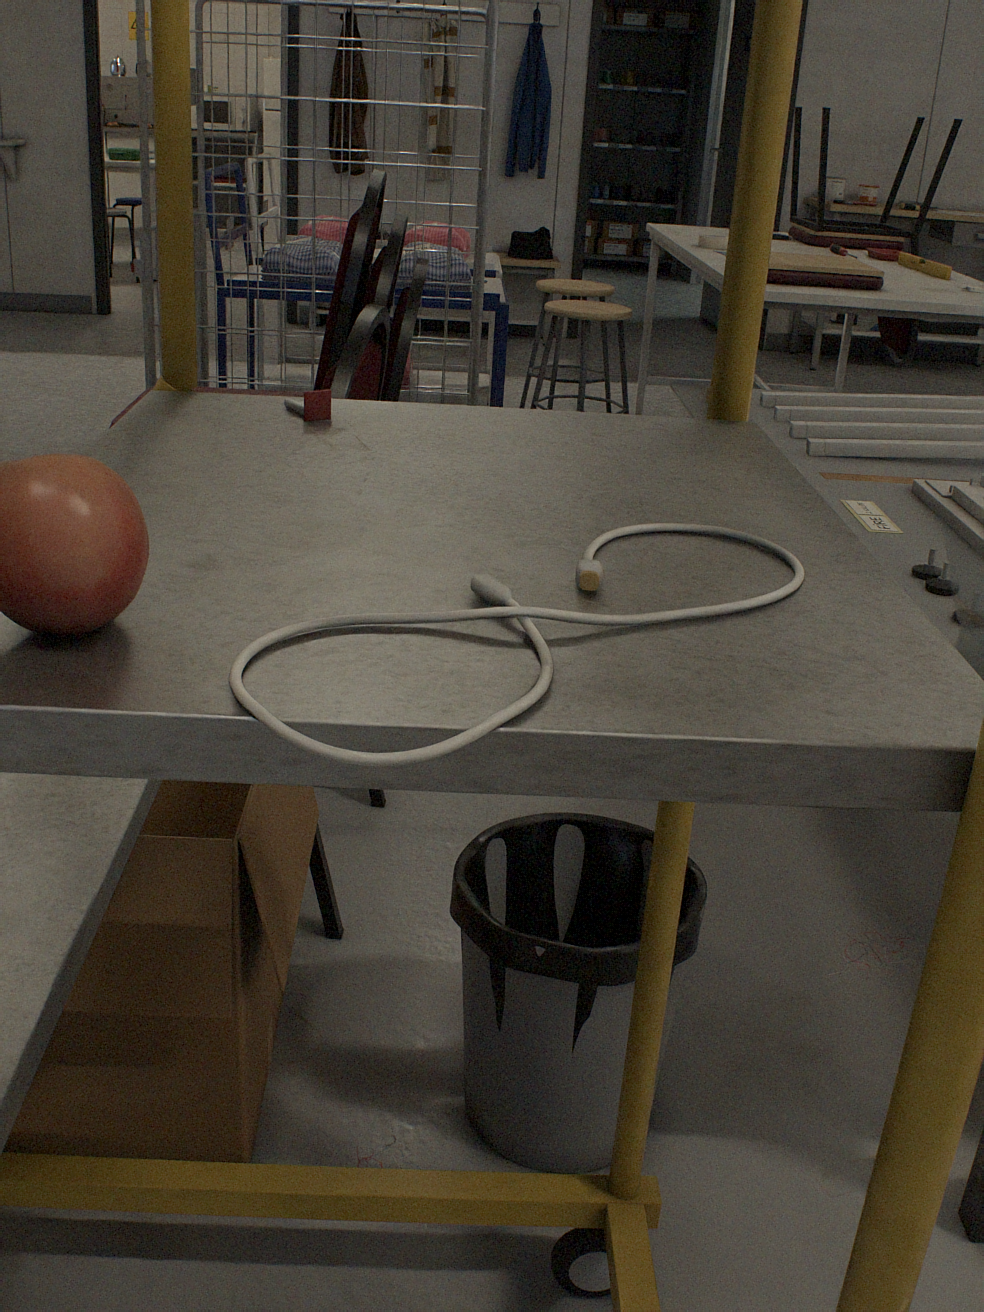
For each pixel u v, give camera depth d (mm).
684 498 809
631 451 911
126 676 523
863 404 3011
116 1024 1464
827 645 598
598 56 6736
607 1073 1533
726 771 509
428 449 883
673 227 5138
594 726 506
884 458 2623
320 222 4833
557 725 505
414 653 561
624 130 10073
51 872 830
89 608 531
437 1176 1380
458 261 4047
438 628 589
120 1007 1398
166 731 498
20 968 739
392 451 873
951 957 514
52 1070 1490
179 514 721
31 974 734
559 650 574
